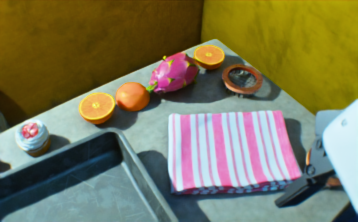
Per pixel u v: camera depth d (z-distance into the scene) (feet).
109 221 1.437
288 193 0.738
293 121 1.926
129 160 1.587
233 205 1.523
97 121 1.802
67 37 4.788
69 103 2.006
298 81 4.908
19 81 4.715
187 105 2.009
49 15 4.315
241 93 2.002
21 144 1.596
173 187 1.529
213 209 1.508
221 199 1.548
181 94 2.079
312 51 4.367
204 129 1.811
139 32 5.694
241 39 5.702
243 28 5.507
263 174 1.590
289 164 1.608
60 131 1.838
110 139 1.676
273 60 5.214
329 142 0.619
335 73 4.157
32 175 1.512
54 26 4.498
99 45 5.318
